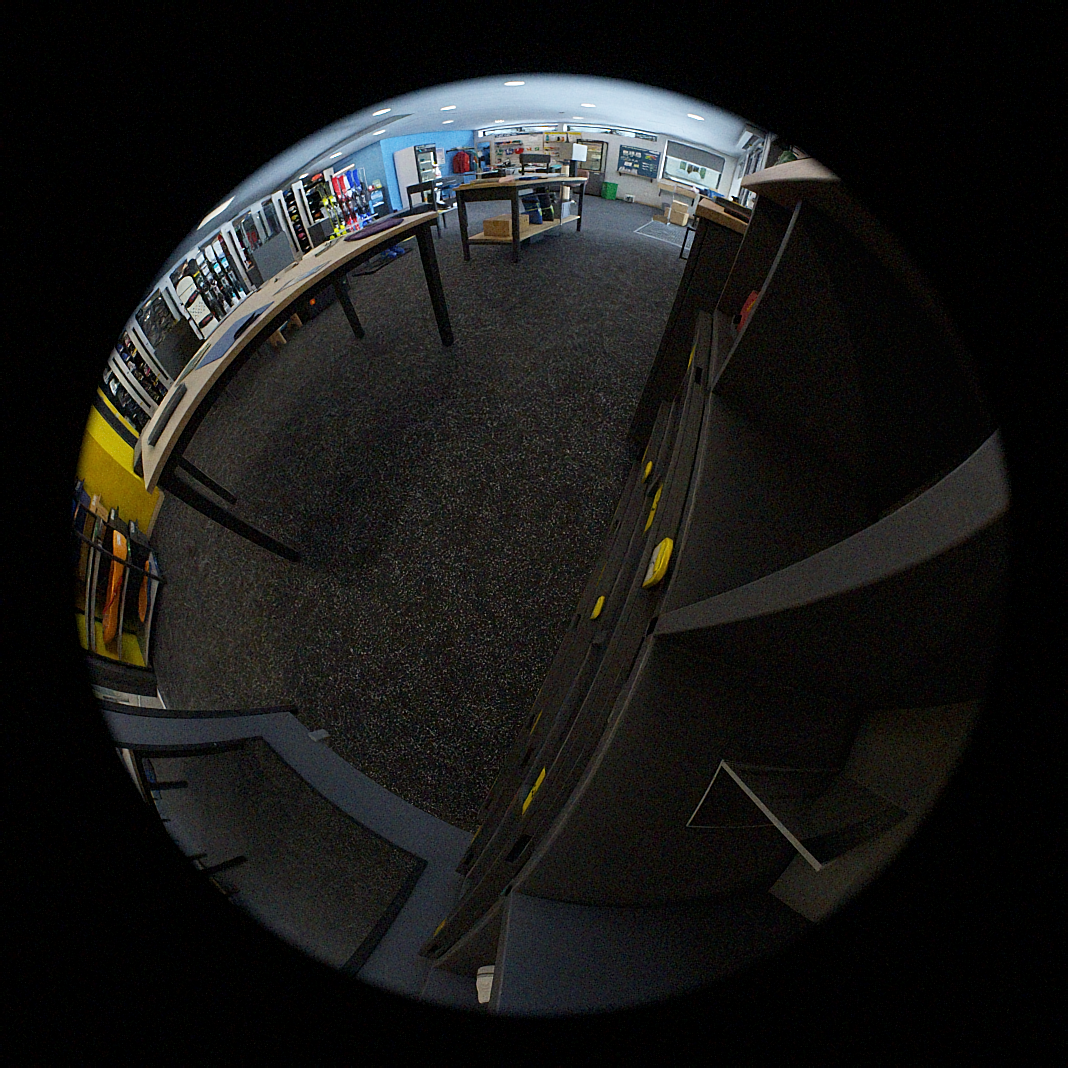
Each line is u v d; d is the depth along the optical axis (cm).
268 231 143.6
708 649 19.5
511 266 164.5
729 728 20.0
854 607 6.1
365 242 50.3
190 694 68.5
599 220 237.4
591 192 348.1
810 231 6.8
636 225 240.4
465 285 153.6
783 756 18.5
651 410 81.4
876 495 25.4
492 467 106.4
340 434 112.5
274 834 21.1
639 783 18.9
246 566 93.1
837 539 25.6
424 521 100.0
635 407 116.7
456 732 79.8
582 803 18.4
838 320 12.9
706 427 29.4
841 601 6.3
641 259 181.0
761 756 18.8
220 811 14.0
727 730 20.0
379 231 53.3
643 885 14.7
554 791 20.8
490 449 108.8
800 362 20.3
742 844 15.3
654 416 83.0
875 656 7.6
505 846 18.6
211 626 82.9
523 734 72.2
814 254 8.8
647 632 24.4
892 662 7.0
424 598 92.2
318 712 78.1
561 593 93.5
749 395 28.4
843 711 19.2
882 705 14.1
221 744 31.1
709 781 18.5
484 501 102.4
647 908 13.3
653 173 254.0
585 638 52.8
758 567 24.4
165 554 92.1
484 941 11.0
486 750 78.3
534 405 115.6
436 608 91.4
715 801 17.7
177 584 87.0
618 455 108.9
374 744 76.5
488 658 87.2
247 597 89.0
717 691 21.1
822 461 28.9
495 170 95.0
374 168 160.0
